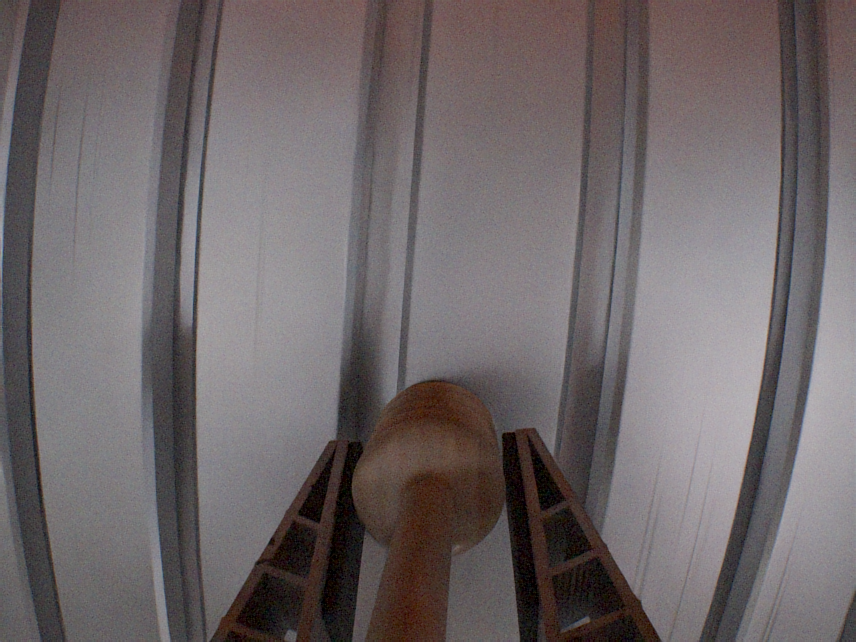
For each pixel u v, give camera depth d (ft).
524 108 0.333
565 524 0.267
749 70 0.321
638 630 0.199
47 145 0.351
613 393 0.353
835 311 0.333
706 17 0.319
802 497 0.348
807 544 0.351
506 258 0.343
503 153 0.336
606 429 0.360
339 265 0.349
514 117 0.334
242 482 0.368
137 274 0.357
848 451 0.343
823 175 0.327
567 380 0.352
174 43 0.345
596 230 0.376
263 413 0.362
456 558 0.365
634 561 0.359
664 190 0.333
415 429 0.271
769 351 0.378
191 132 0.384
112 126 0.347
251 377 0.360
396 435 0.272
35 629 0.401
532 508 0.262
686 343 0.342
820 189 0.330
